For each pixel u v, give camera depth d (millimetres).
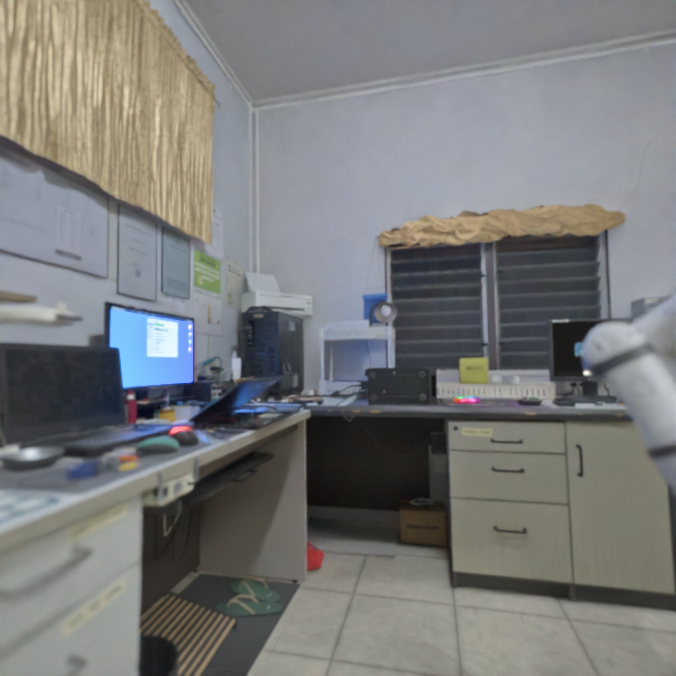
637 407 668
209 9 2134
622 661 1375
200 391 1943
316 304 2703
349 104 2721
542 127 2456
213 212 2326
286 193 2787
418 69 2575
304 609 1663
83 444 979
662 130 2321
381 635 1501
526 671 1328
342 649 1431
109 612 748
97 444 972
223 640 1481
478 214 2428
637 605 1683
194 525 1930
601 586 1677
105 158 1502
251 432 1302
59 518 632
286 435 1907
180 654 1327
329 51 2419
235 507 1943
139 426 1320
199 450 1032
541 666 1350
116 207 1610
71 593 672
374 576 1910
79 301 1430
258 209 2809
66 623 663
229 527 1945
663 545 1620
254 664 1368
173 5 2021
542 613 1627
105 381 1320
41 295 1294
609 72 2394
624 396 681
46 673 630
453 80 2574
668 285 2276
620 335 698
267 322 2249
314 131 2765
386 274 2609
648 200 2318
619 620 1587
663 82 2332
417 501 2362
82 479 777
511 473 1748
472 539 1769
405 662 1368
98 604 724
